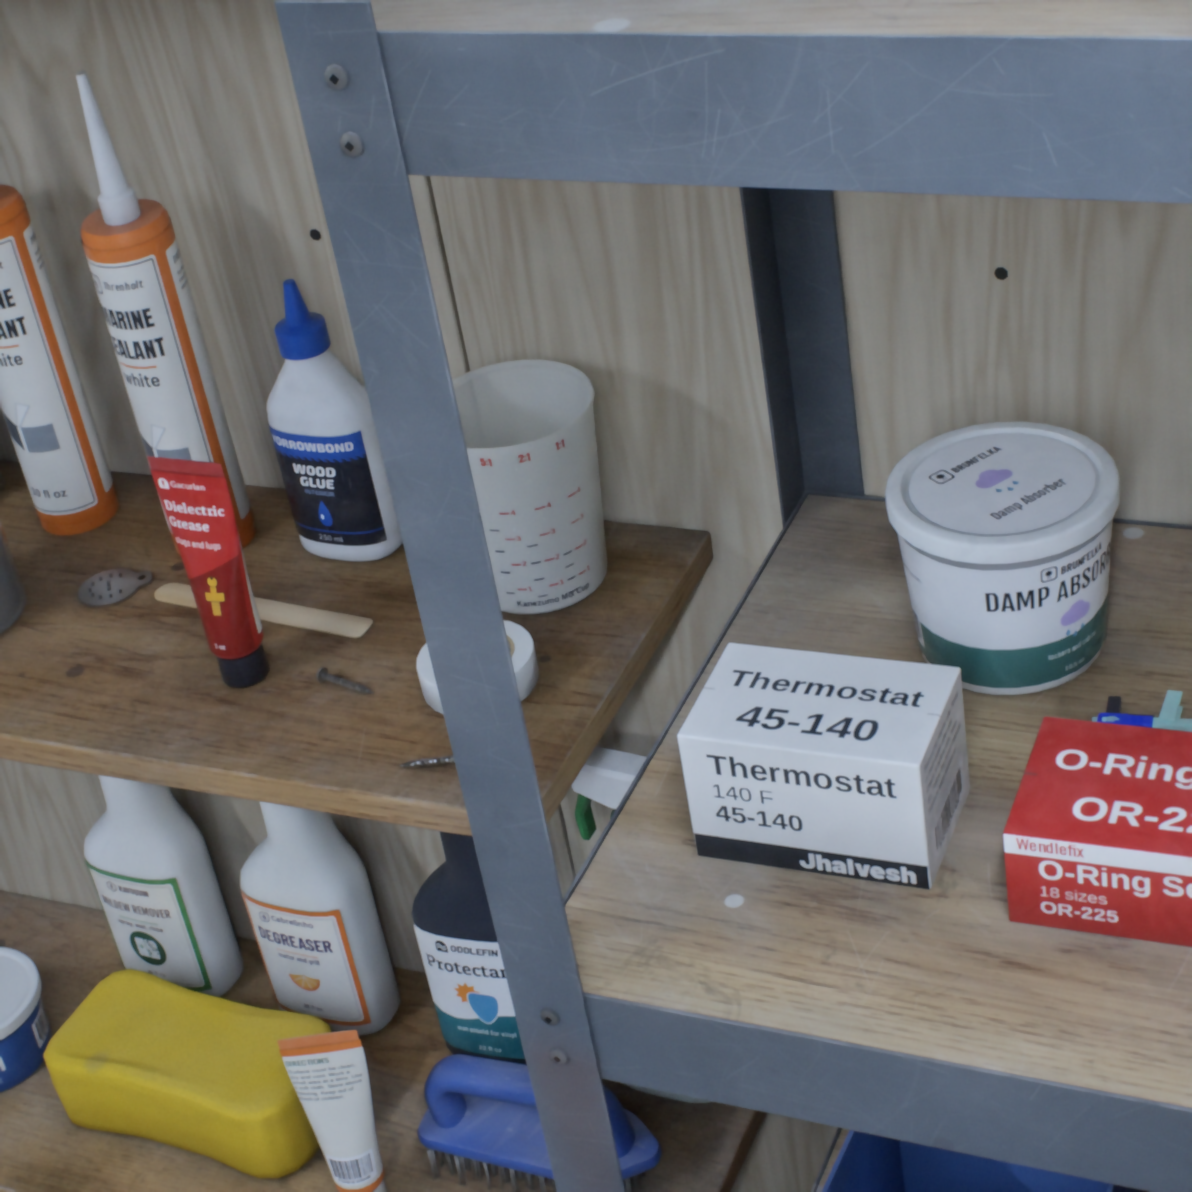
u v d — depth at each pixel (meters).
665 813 1.095
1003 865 1.030
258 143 1.321
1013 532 1.073
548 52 0.742
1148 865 0.954
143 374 1.337
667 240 1.250
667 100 0.735
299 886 1.571
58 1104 1.637
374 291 0.823
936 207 1.176
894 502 1.107
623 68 0.735
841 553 1.249
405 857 1.629
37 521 1.479
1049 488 1.099
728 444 1.312
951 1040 0.949
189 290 1.336
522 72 0.750
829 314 1.232
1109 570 1.118
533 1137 1.494
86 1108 1.590
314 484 1.353
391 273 0.816
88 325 1.455
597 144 0.754
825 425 1.274
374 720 1.249
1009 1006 0.960
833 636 1.189
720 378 1.289
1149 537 1.217
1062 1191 1.369
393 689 1.269
